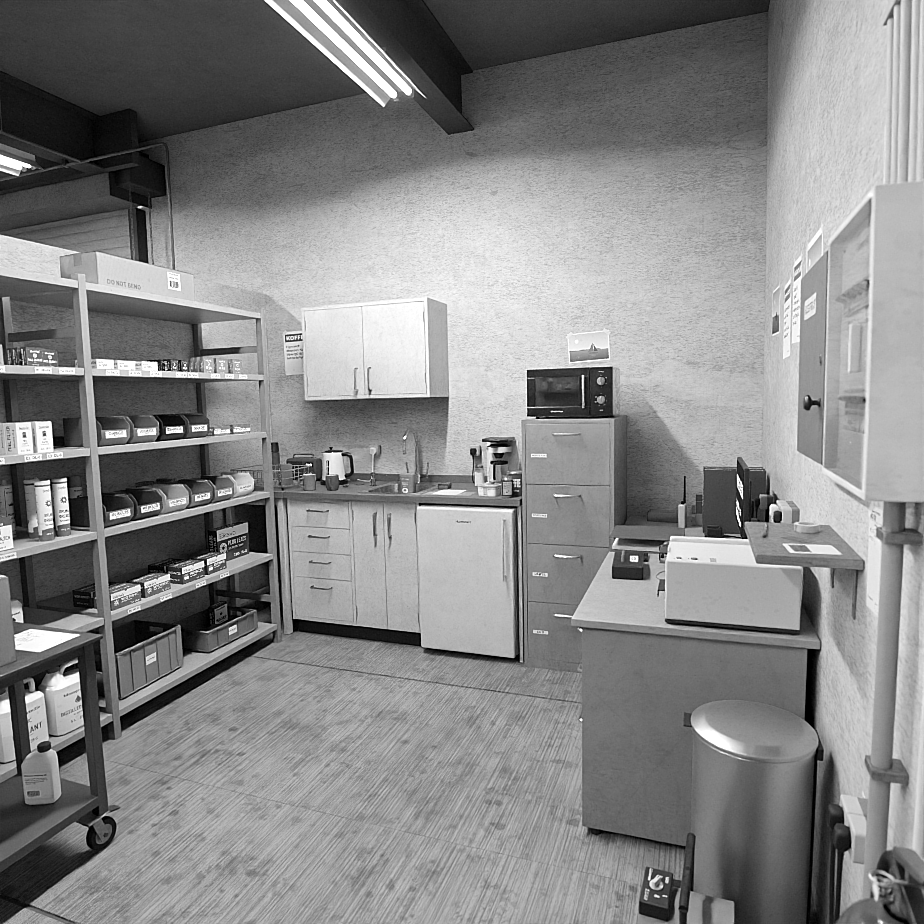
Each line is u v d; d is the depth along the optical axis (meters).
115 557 3.379
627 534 2.941
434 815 2.237
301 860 2.027
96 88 3.940
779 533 1.623
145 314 3.402
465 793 2.360
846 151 1.546
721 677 1.915
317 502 3.881
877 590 1.249
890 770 1.055
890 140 1.068
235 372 3.550
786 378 2.588
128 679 2.941
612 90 3.606
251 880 1.943
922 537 1.001
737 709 1.721
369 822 2.207
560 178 3.754
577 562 3.315
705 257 3.527
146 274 3.032
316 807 2.296
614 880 1.910
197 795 2.378
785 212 2.645
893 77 1.030
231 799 2.351
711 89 3.432
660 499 3.739
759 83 3.350
